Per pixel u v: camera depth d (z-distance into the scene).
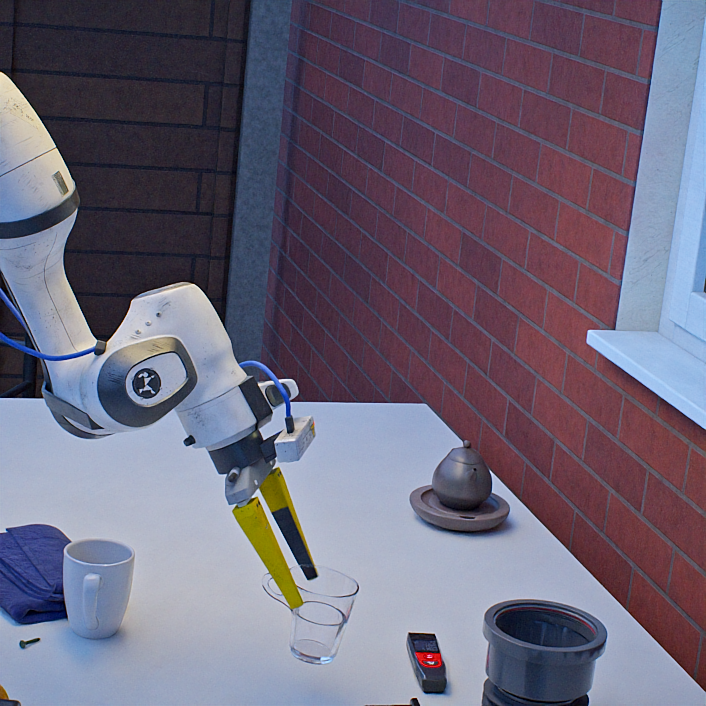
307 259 4.391
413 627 2.173
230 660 2.032
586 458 2.667
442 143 3.375
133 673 1.975
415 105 3.548
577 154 2.729
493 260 3.085
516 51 2.999
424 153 3.483
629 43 2.551
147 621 2.113
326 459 2.763
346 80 4.070
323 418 2.969
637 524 2.487
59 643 2.030
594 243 2.657
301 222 4.461
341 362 4.054
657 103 2.503
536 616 1.974
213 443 1.872
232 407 1.868
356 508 2.562
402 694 1.991
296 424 1.910
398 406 3.081
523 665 1.870
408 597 2.263
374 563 2.363
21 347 1.852
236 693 1.952
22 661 1.976
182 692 1.942
